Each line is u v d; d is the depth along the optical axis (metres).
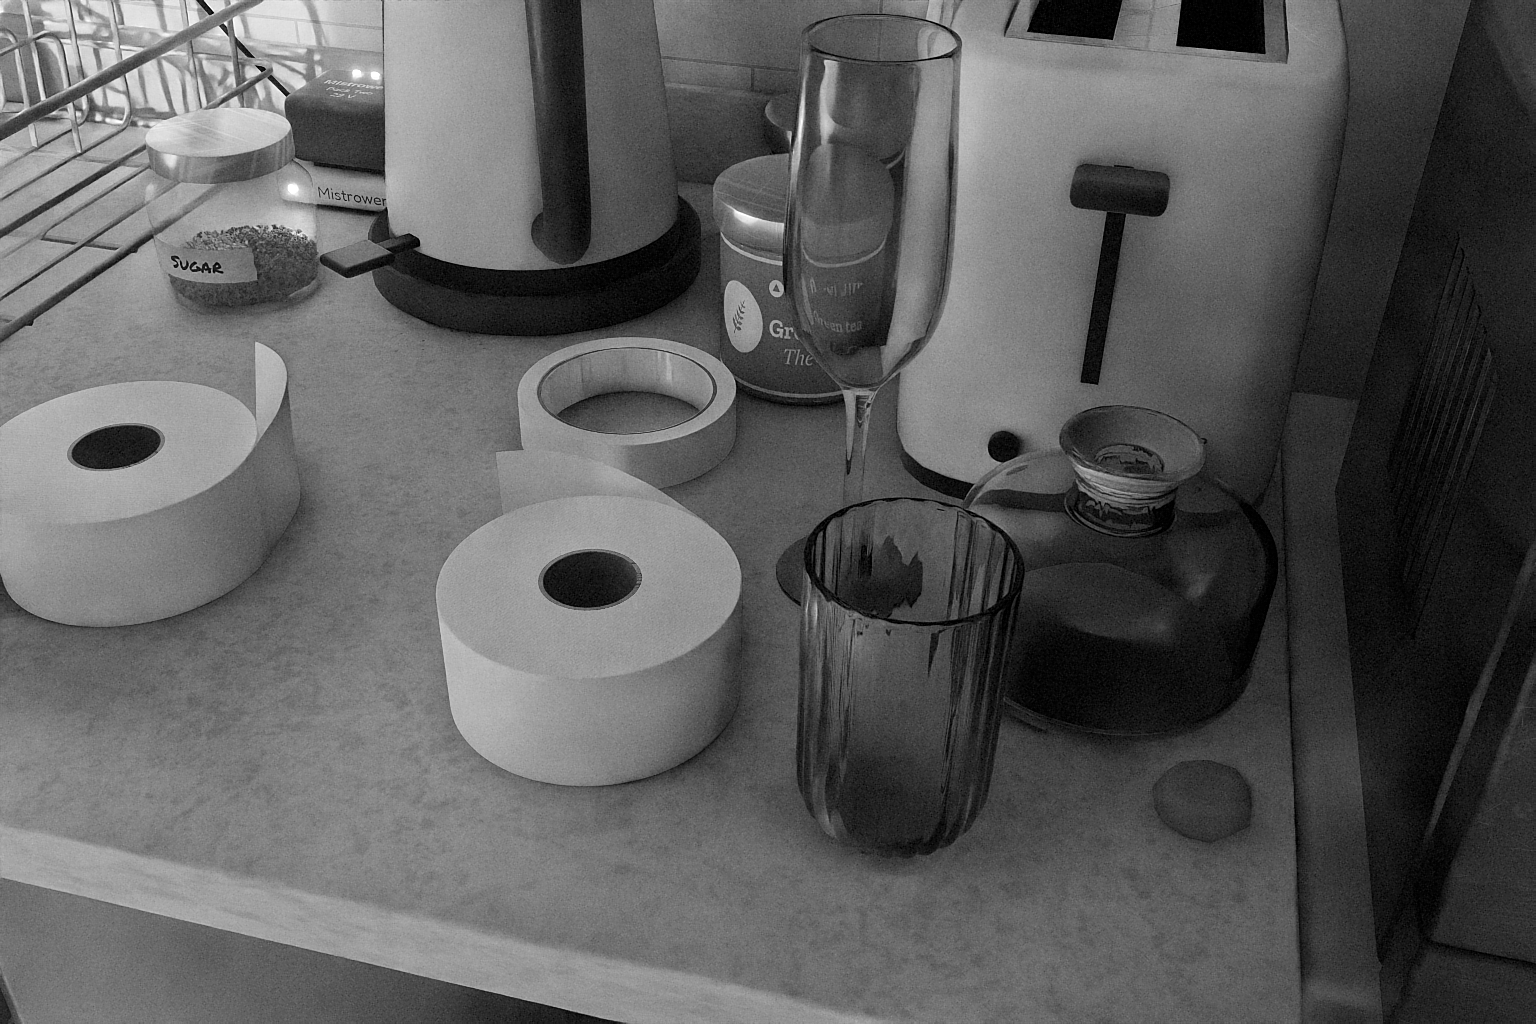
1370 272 0.881
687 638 0.498
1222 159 0.543
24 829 0.490
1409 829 0.495
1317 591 0.708
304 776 0.511
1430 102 0.822
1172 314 0.575
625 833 0.492
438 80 0.724
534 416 0.661
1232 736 0.536
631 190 0.768
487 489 0.657
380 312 0.792
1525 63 0.529
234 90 0.862
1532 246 0.462
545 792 0.507
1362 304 0.893
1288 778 0.519
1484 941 0.451
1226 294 0.567
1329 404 0.853
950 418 0.626
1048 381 0.602
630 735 0.498
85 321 0.778
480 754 0.519
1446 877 0.444
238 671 0.554
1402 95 0.823
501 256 0.758
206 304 0.782
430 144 0.742
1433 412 0.557
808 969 0.449
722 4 0.884
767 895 0.472
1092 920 0.466
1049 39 0.571
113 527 0.549
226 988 0.805
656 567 0.530
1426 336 0.591
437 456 0.678
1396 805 0.518
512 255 0.758
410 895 0.469
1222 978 0.449
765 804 0.504
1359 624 0.632
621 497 0.566
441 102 0.728
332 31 0.957
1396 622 0.564
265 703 0.540
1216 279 0.564
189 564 0.572
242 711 0.537
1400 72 0.817
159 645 0.566
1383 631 0.584
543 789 0.508
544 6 0.639
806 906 0.468
